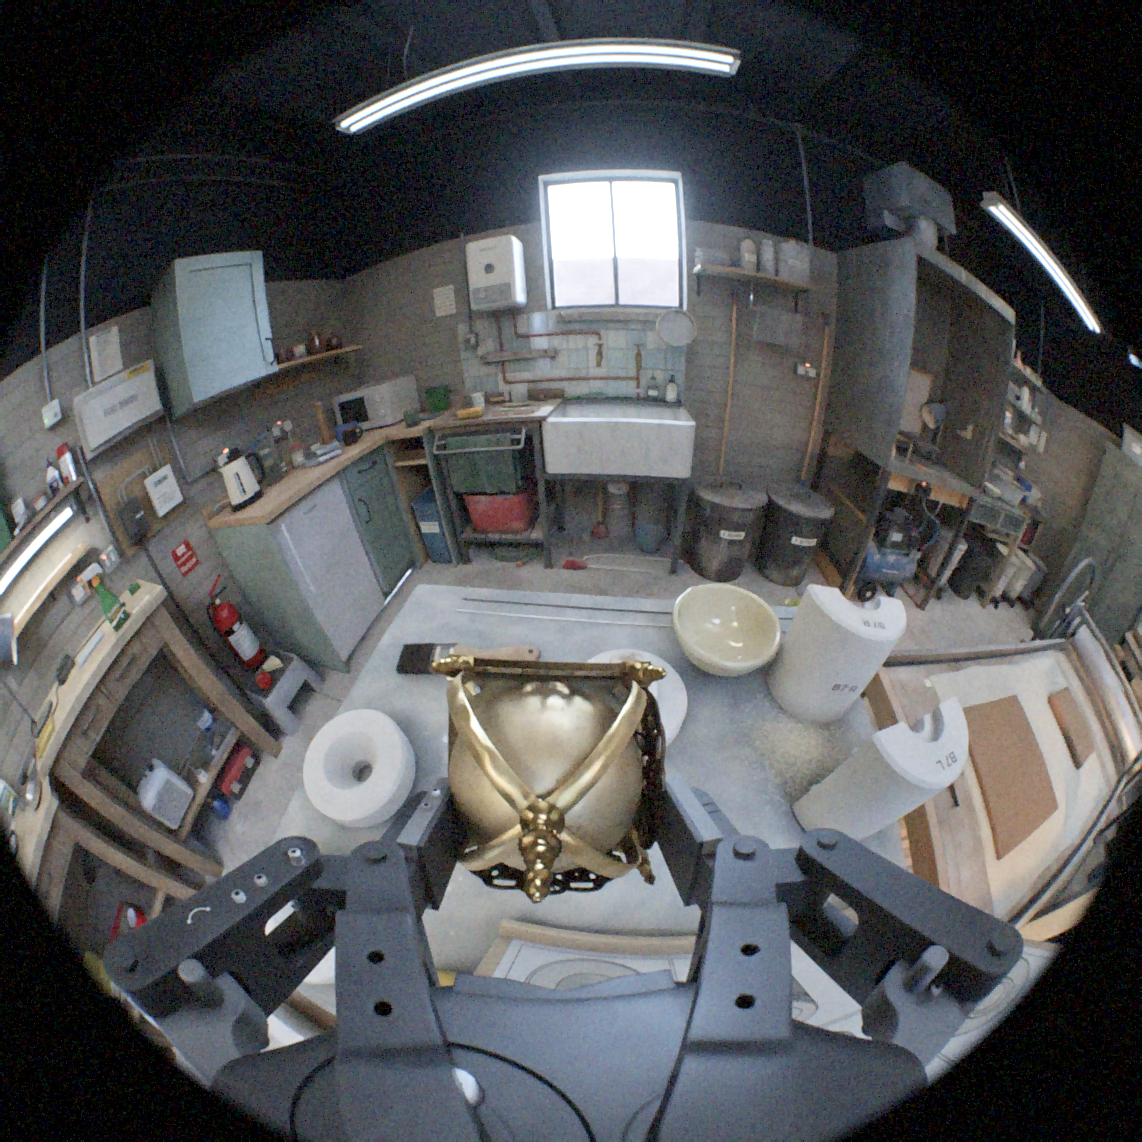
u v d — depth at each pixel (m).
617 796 0.078
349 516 1.538
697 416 1.919
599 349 1.680
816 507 1.594
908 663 0.411
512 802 0.067
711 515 1.727
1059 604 0.780
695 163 0.922
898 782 0.166
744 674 0.414
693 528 1.931
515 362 1.884
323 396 1.740
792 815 0.291
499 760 0.071
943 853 0.162
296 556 1.177
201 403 0.821
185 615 0.959
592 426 1.576
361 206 1.186
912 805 0.162
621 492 1.994
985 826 0.151
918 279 0.781
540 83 0.583
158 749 0.719
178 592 0.944
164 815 0.511
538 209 1.263
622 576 2.043
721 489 1.754
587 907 0.249
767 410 1.790
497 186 1.166
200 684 0.792
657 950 0.195
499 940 0.207
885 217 0.637
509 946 0.200
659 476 1.685
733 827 0.067
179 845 0.488
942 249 0.603
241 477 1.046
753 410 1.813
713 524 1.745
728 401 1.760
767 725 0.389
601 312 1.597
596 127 0.846
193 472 0.963
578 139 0.919
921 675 0.379
